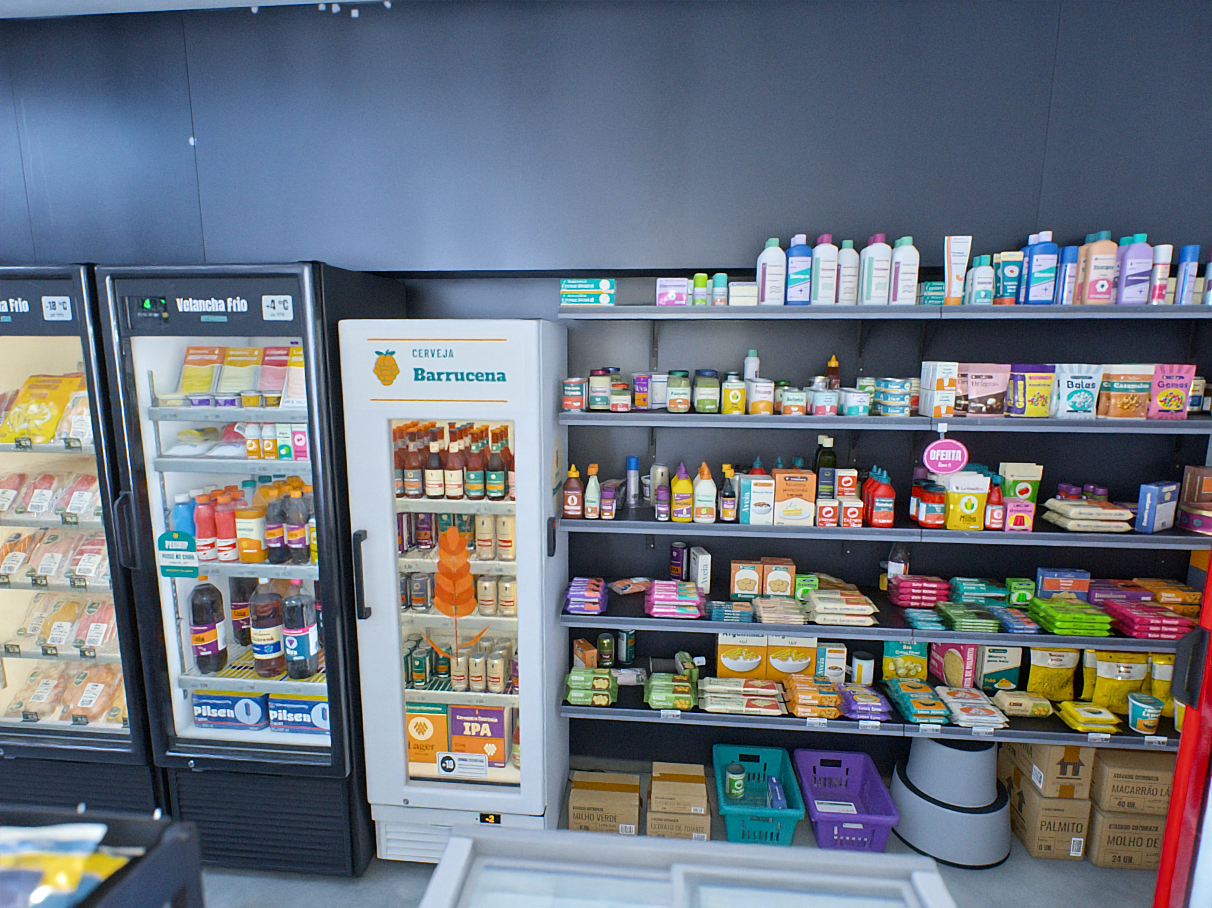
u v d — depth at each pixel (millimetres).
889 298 2097
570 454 2692
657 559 2731
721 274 2120
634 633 2730
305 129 2284
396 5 2188
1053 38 2023
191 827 1032
